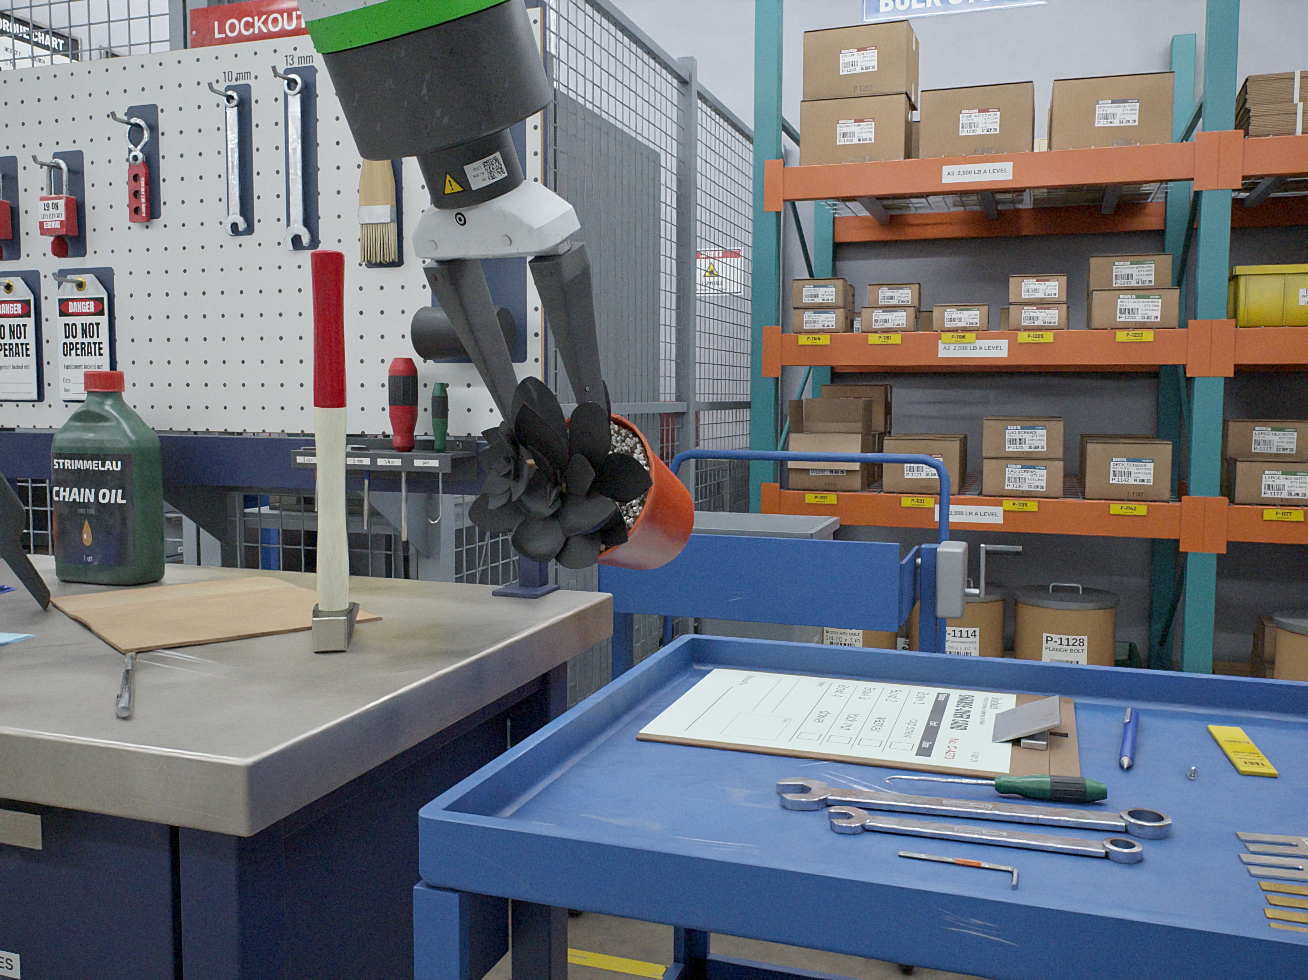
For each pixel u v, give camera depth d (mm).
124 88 1249
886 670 1019
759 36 3483
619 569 2319
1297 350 3065
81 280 1279
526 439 612
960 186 3322
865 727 875
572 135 2587
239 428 1230
